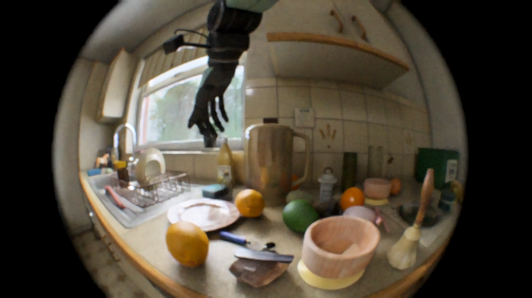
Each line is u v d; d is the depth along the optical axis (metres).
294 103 0.644
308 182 0.657
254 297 0.117
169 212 0.316
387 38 0.233
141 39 0.822
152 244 0.187
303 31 0.316
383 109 0.544
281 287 0.136
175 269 0.145
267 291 0.129
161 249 0.183
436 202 0.159
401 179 0.536
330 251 0.175
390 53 0.247
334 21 0.284
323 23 0.296
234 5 0.108
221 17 0.124
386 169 0.565
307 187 0.650
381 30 0.232
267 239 0.272
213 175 0.743
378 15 0.207
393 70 0.307
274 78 0.651
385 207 0.308
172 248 0.144
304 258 0.158
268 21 0.332
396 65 0.263
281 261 0.158
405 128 0.511
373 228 0.149
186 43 0.134
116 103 0.775
